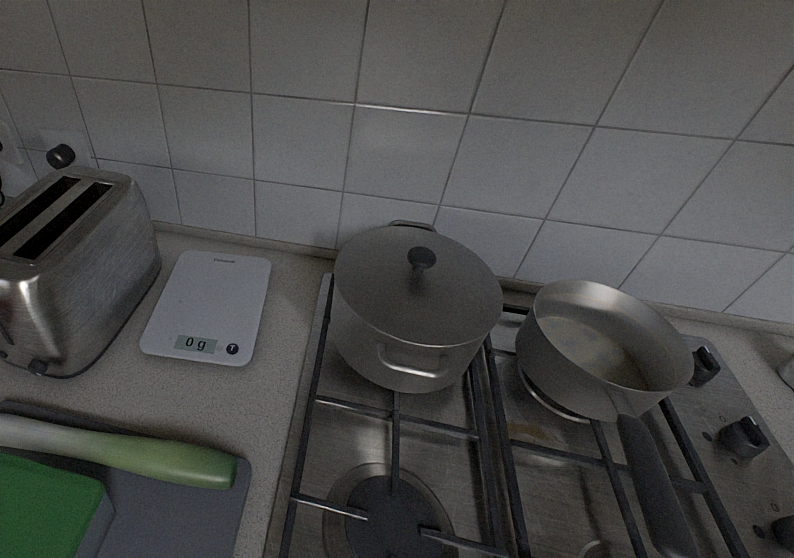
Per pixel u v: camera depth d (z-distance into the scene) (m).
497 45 0.496
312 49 0.550
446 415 0.540
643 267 0.631
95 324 0.576
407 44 0.518
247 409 0.553
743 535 0.441
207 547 0.420
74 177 0.636
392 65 0.538
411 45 0.518
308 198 0.702
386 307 0.484
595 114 0.516
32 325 0.505
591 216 0.601
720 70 0.459
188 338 0.617
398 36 0.515
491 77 0.519
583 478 0.483
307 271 0.748
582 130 0.531
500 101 0.534
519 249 0.664
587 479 0.482
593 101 0.508
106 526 0.434
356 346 0.517
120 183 0.623
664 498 0.348
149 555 0.416
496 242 0.666
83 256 0.529
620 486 0.445
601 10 0.451
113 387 0.577
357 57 0.542
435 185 0.630
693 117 0.493
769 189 0.522
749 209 0.542
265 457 0.507
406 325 0.467
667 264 0.619
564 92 0.509
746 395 0.560
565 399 0.501
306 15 0.526
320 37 0.538
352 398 0.558
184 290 0.690
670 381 0.489
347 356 0.547
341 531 0.444
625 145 0.530
